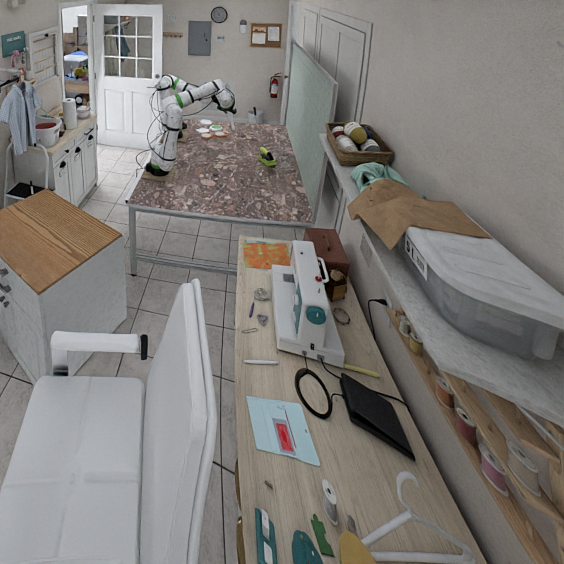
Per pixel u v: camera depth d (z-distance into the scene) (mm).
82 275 1753
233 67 5549
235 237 2949
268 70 5415
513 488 874
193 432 823
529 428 774
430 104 1109
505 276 682
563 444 739
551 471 768
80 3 4168
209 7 5490
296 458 1018
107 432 1235
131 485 1138
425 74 1155
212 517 1385
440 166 1023
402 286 794
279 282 1531
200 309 1093
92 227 2037
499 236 804
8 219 2064
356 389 1134
